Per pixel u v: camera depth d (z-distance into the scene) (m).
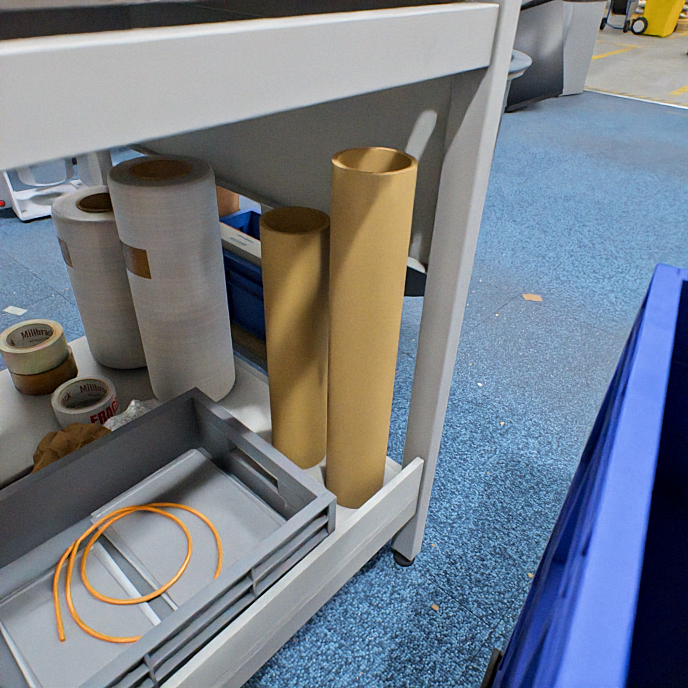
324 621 0.927
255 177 0.879
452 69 0.490
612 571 0.198
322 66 0.381
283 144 0.806
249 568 0.625
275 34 0.343
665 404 0.426
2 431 0.945
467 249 0.645
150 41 0.289
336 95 0.401
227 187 0.911
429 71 0.468
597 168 2.853
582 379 1.465
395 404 1.363
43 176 2.112
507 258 2.010
